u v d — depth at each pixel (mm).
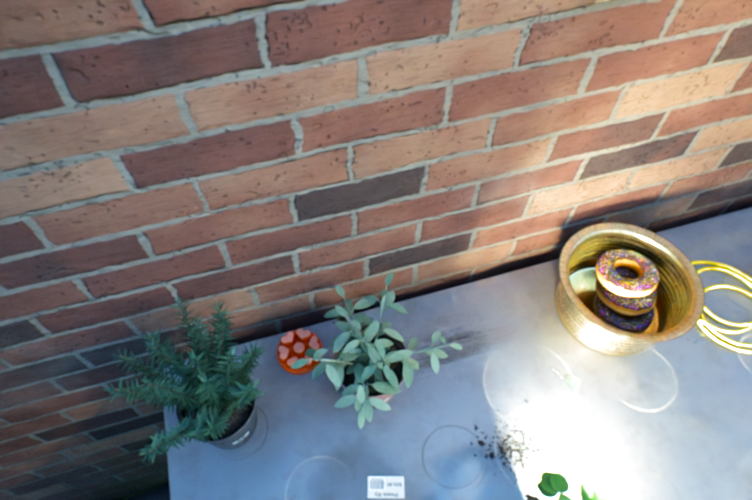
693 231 1107
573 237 966
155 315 878
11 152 561
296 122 639
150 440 1302
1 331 796
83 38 488
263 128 632
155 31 502
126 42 502
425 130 713
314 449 866
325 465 851
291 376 938
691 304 889
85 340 878
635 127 844
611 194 991
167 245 749
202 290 860
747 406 897
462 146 761
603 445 863
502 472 842
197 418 736
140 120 574
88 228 679
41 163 582
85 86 526
